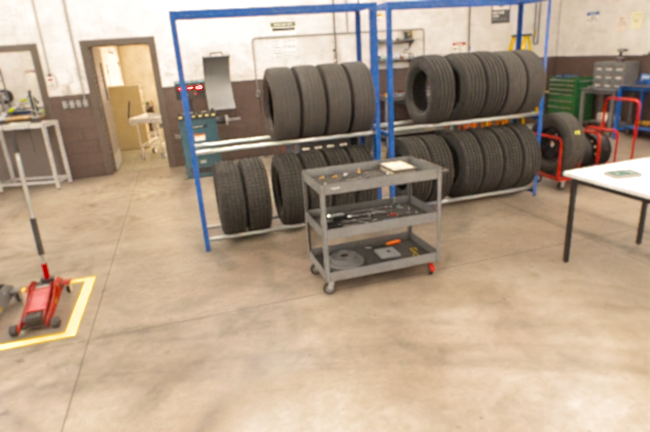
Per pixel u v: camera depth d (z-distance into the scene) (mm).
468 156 4890
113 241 4908
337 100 4292
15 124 7018
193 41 7706
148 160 8918
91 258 4507
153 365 2844
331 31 8299
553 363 2622
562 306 3171
